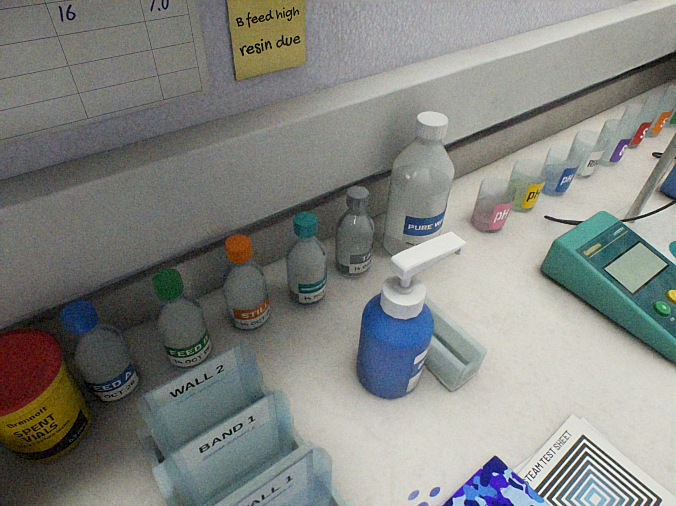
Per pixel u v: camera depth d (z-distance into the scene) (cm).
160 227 40.5
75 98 34.4
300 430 41.7
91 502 36.9
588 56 68.3
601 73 74.0
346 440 41.2
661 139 83.0
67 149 36.4
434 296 53.9
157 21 34.7
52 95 33.3
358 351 43.8
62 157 36.6
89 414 41.2
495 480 38.4
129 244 39.6
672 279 51.7
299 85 46.1
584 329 51.0
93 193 35.1
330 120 45.2
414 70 51.9
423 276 56.3
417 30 51.2
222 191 42.3
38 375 34.5
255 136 41.0
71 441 39.2
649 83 96.1
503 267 57.8
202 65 38.6
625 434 42.3
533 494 37.5
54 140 35.5
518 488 37.8
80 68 33.4
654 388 45.9
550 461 40.0
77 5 31.1
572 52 65.0
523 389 45.4
